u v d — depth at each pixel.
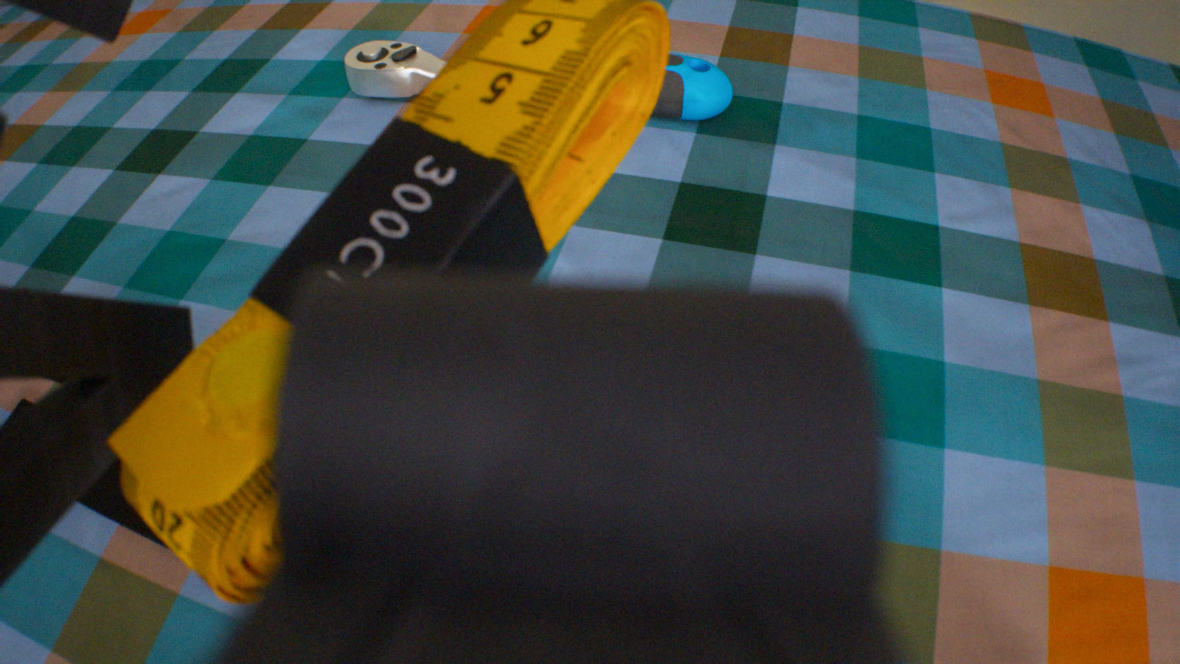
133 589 0.226
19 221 0.363
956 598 0.214
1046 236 0.314
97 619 0.218
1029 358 0.271
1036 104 0.383
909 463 0.246
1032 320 0.283
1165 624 0.198
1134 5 0.407
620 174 0.349
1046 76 0.404
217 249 0.332
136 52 0.482
